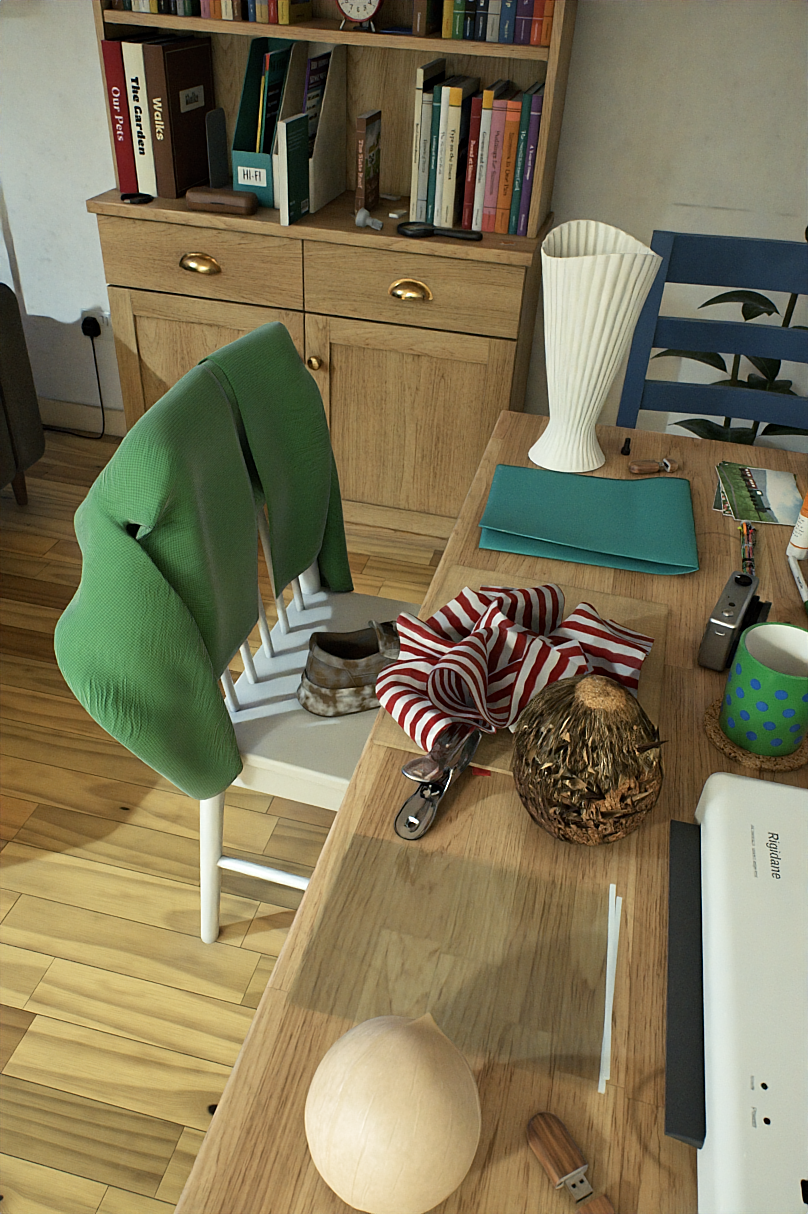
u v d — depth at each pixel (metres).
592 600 1.039
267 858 1.656
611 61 2.092
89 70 2.371
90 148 2.481
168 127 2.097
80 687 1.027
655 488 1.243
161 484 0.990
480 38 1.915
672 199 2.216
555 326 1.193
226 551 1.156
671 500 1.209
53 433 2.957
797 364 2.357
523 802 0.742
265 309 2.193
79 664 1.030
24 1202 1.204
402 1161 0.486
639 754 0.701
